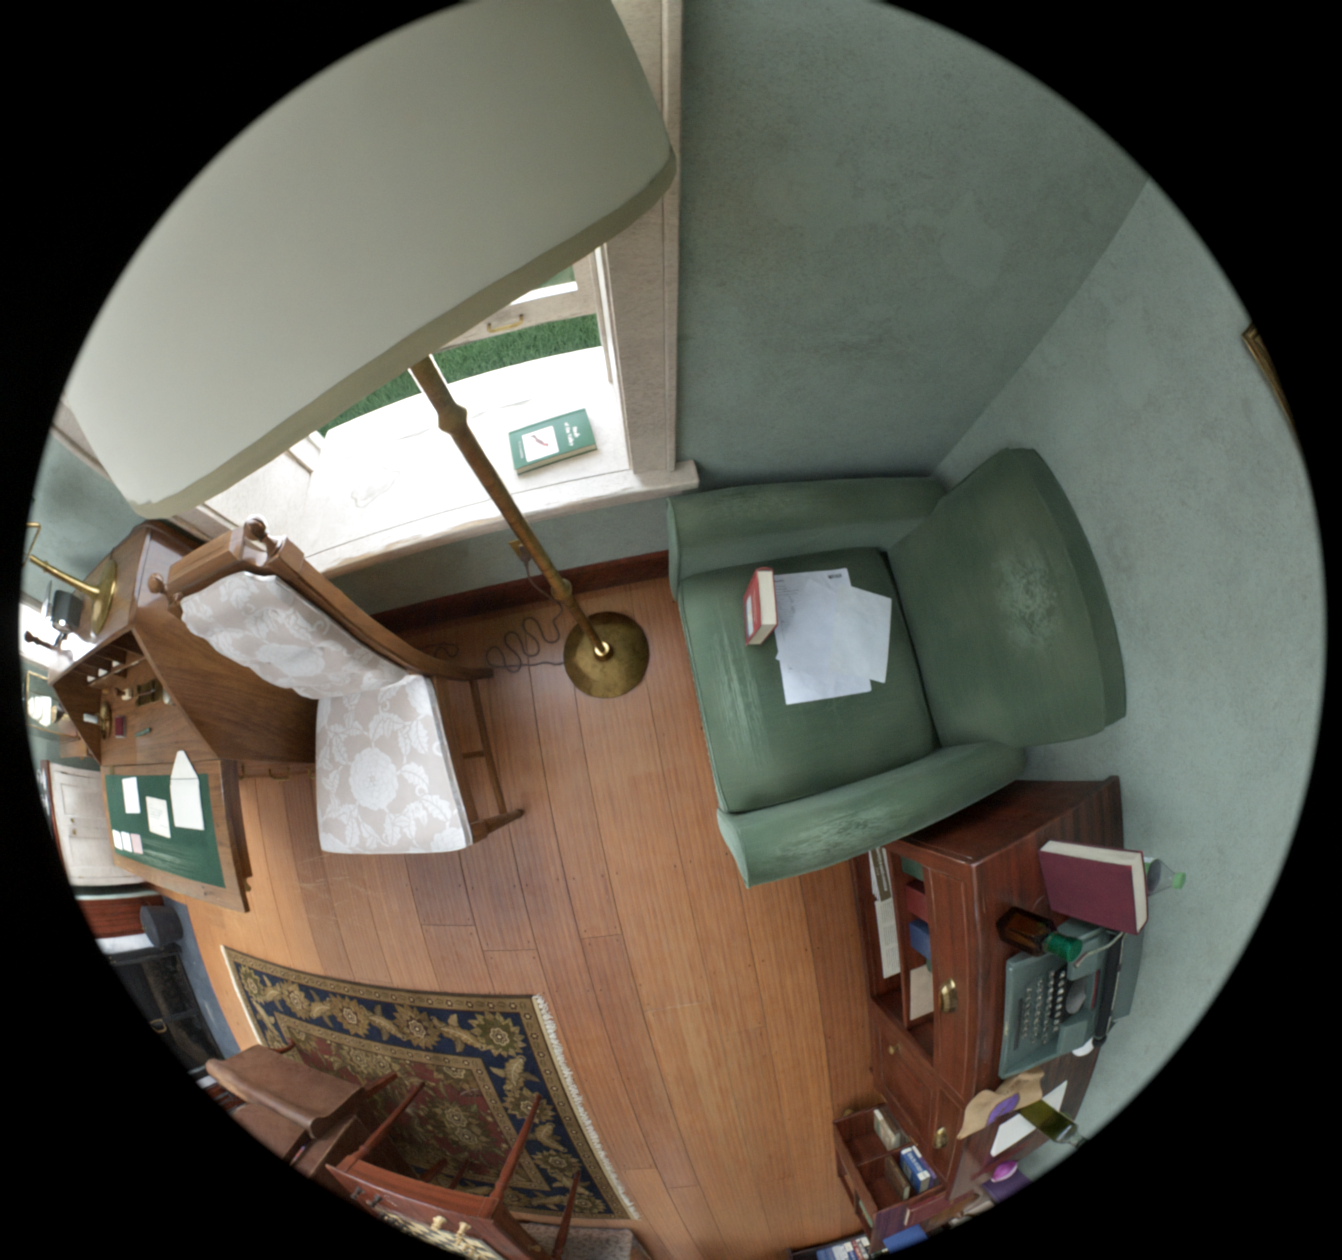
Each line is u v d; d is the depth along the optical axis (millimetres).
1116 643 584
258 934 1102
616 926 1221
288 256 65
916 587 1039
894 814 752
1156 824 467
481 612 1463
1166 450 394
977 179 296
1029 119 161
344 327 93
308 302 80
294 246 64
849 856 746
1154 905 419
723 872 1269
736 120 267
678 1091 1038
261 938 1099
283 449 109
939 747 1039
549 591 1421
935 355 665
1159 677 489
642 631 1451
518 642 1452
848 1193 656
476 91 58
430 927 1193
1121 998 349
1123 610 570
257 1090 453
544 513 900
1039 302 496
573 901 1240
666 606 1485
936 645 989
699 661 1009
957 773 784
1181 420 340
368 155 55
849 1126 875
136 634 424
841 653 984
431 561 1083
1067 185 240
